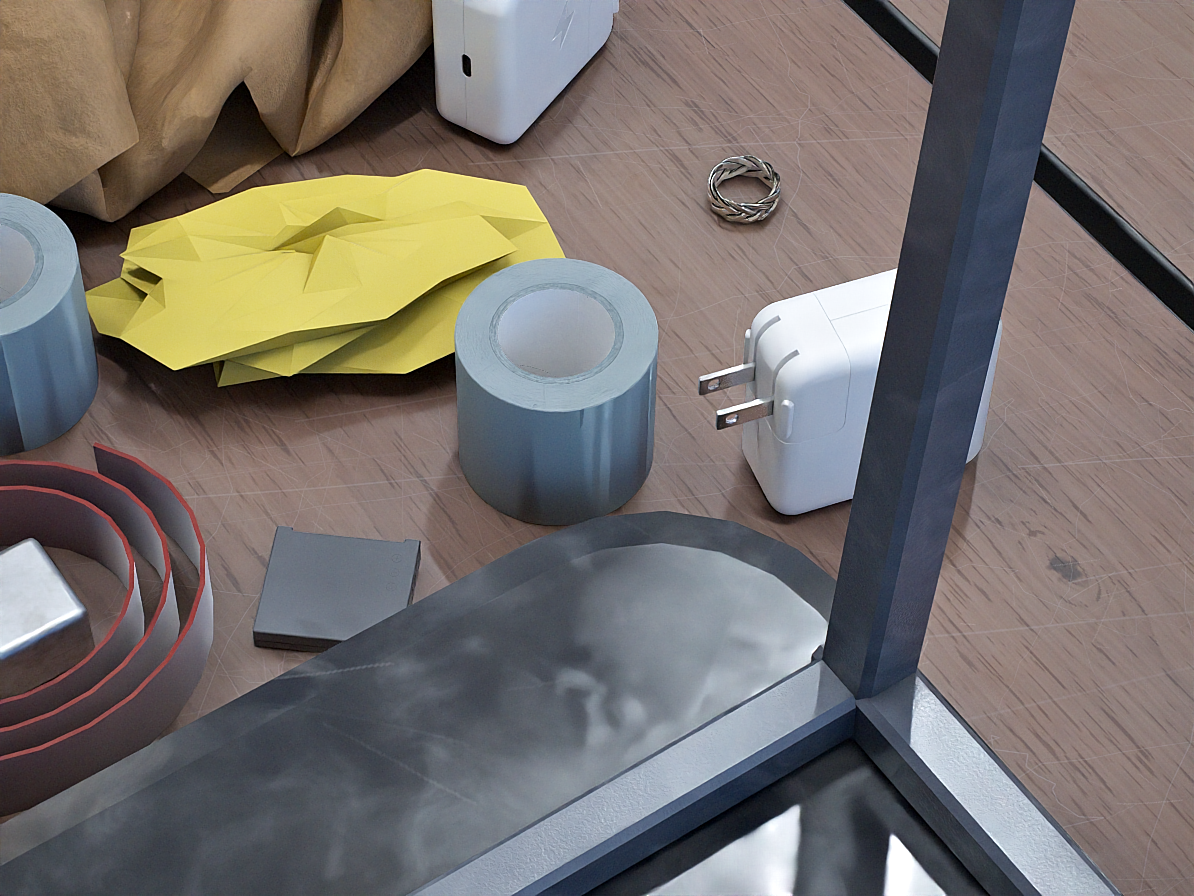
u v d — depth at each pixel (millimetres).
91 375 864
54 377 843
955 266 626
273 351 855
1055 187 946
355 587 821
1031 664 817
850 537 716
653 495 851
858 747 763
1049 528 846
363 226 868
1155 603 830
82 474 823
